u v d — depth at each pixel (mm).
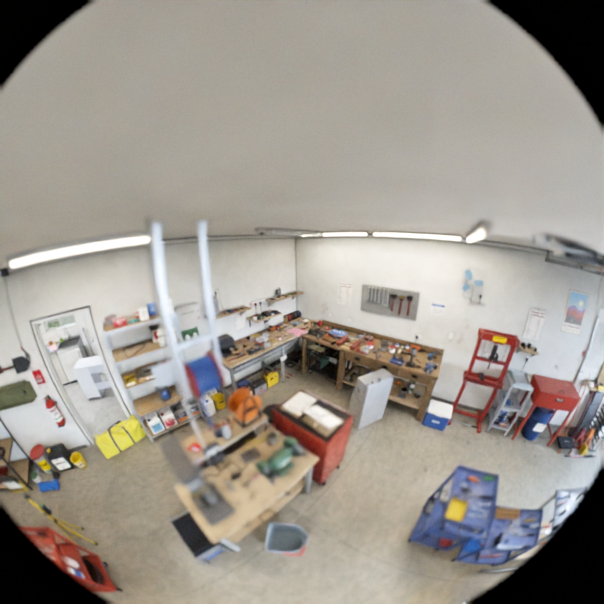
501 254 1776
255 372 3975
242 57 102
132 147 216
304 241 4085
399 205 791
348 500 1448
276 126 242
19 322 1004
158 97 130
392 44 72
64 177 200
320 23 63
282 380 3698
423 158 299
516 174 212
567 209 199
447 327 2512
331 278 3834
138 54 61
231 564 737
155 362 2415
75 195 297
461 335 2364
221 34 69
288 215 1261
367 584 467
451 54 56
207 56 92
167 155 281
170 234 1821
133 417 2113
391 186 528
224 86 141
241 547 938
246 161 374
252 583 560
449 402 2547
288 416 1727
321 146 313
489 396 2037
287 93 164
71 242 872
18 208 183
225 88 145
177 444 890
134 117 148
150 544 705
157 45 60
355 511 1301
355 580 539
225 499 984
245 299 3553
